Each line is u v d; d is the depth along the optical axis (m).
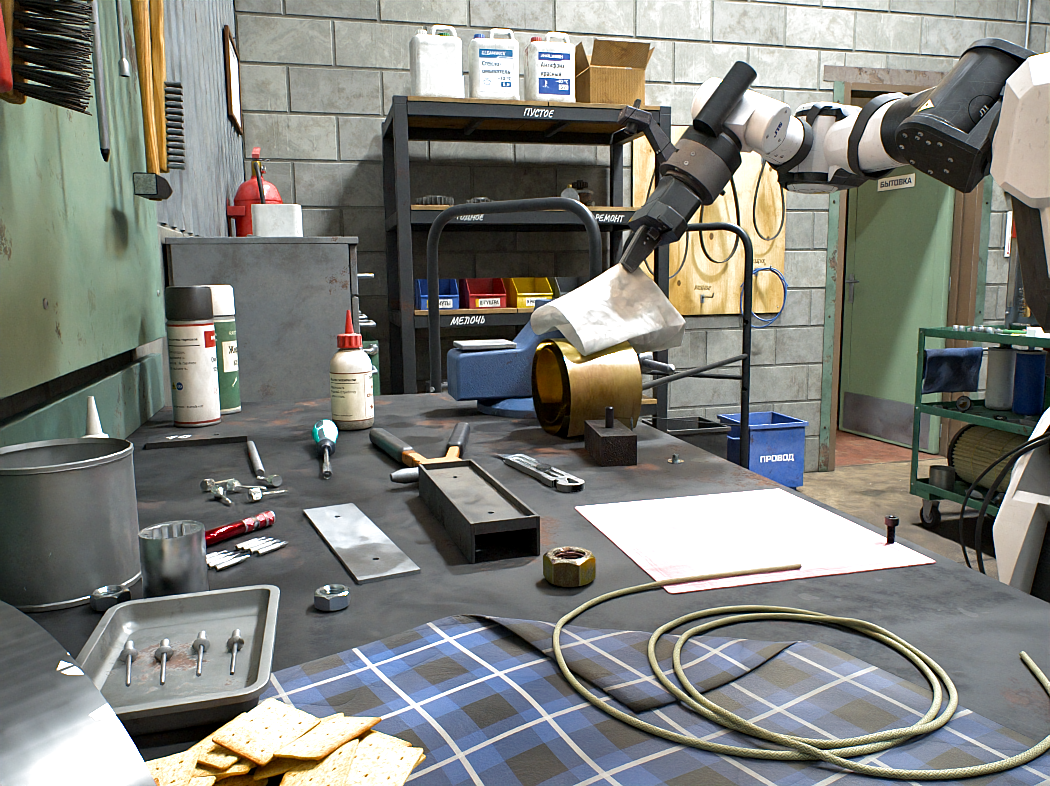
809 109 1.239
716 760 0.345
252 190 2.665
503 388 1.208
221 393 1.241
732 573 0.552
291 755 0.313
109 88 1.000
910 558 0.583
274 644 0.462
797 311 4.207
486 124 3.474
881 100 1.118
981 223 4.411
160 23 1.117
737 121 1.044
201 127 2.162
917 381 3.367
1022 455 0.915
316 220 3.554
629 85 3.248
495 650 0.449
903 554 0.592
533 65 3.140
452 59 3.063
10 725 0.133
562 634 0.461
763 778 0.332
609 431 0.900
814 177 1.242
